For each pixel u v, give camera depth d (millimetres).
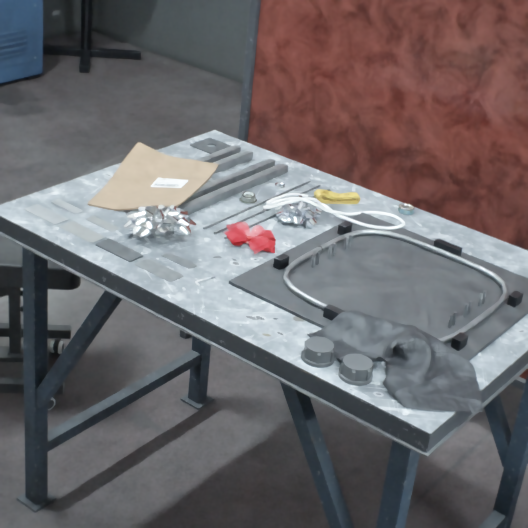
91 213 2311
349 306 2049
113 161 4594
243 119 3232
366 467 2914
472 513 2789
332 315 1988
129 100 5284
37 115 4982
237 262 2179
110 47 6017
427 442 1735
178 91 5474
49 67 5607
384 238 2328
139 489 2741
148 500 2707
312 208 2362
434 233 2394
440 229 2416
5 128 4802
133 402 3070
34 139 4723
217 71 5773
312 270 2163
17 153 4567
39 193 2373
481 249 2346
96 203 2348
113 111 5127
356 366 1823
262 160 2671
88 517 2630
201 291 2059
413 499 2815
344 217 2390
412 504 2797
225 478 2814
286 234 2315
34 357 2439
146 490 2740
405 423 1751
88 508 2659
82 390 3097
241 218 2363
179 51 5897
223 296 2050
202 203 2380
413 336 1887
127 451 2872
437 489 2861
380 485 2852
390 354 1872
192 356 2992
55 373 2414
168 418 3019
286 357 1882
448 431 1792
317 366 1862
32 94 5223
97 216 2301
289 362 1870
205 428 2996
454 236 2391
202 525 2646
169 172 2512
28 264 2338
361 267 2196
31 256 2322
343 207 2470
